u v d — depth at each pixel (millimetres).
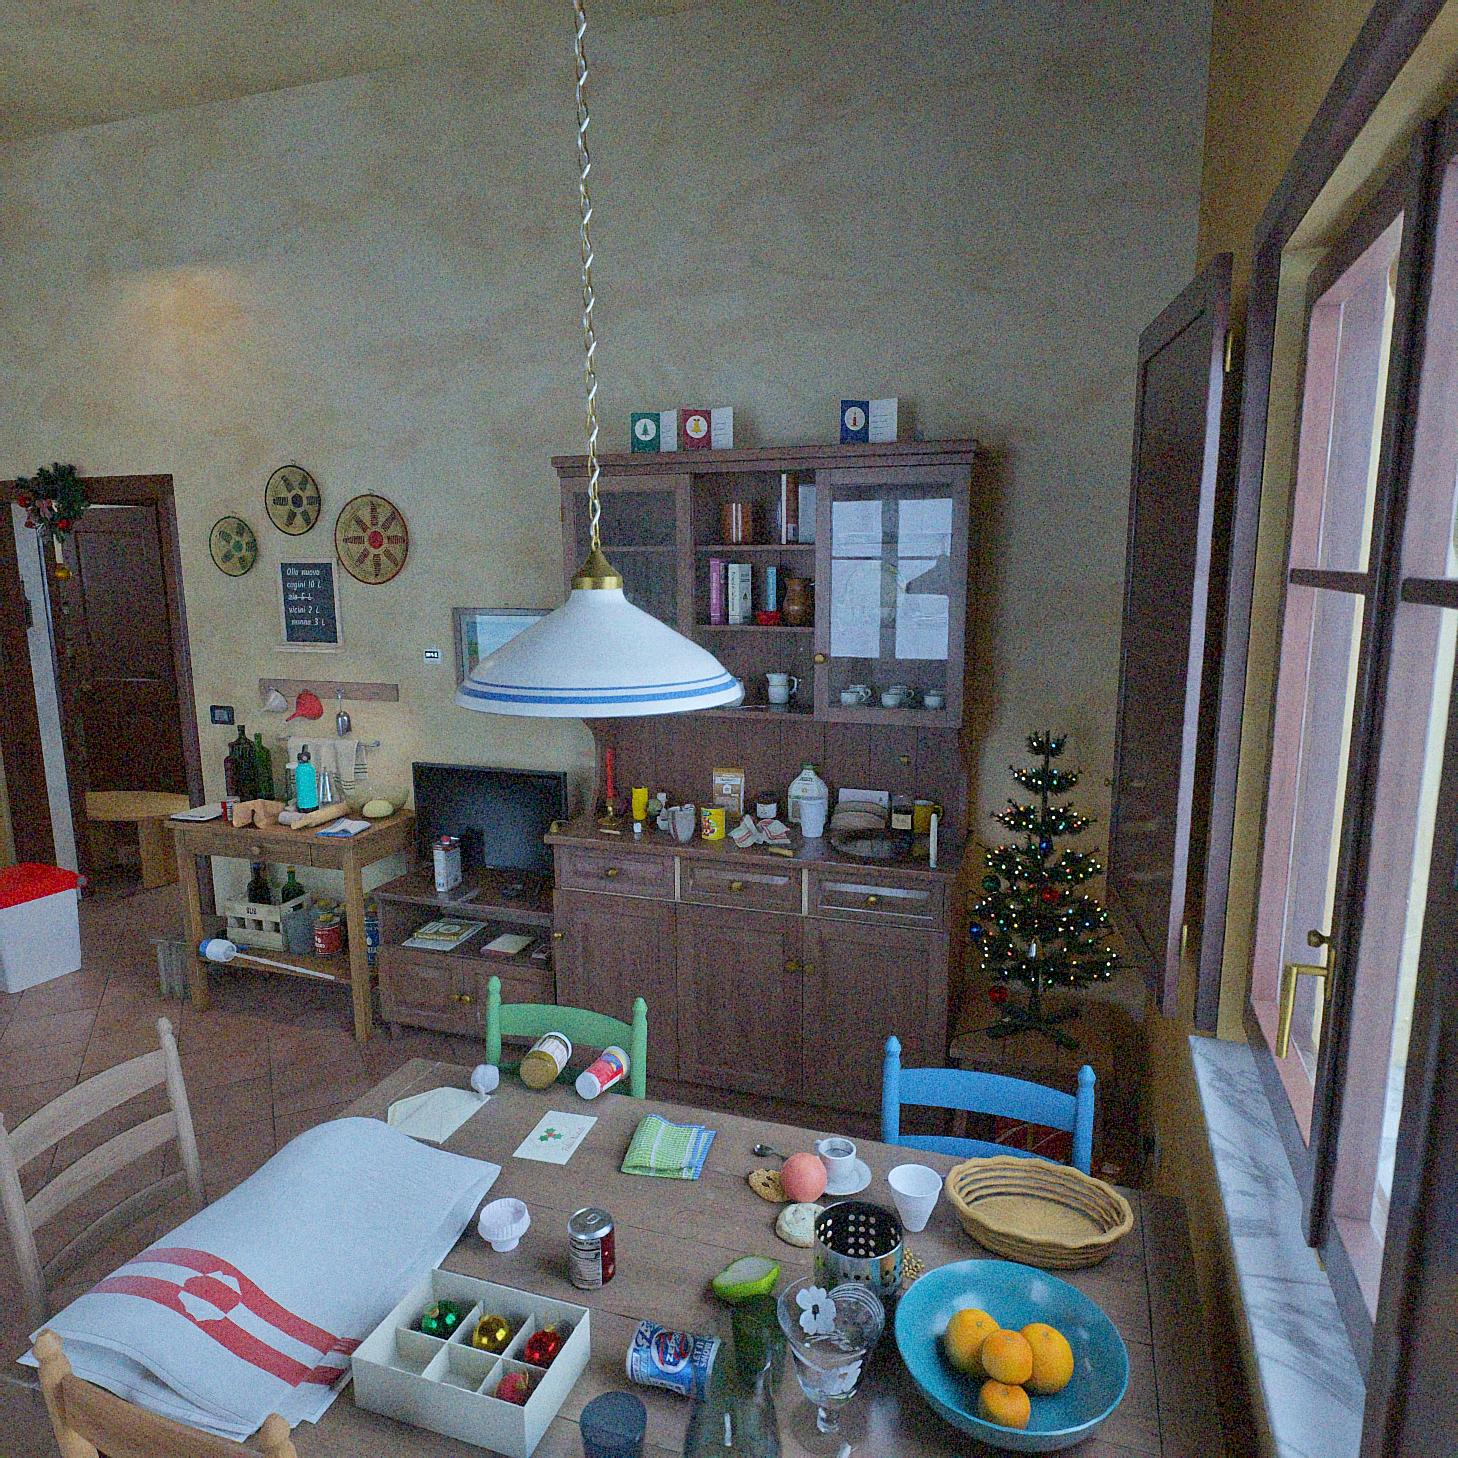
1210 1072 1624
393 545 3854
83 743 6632
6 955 4179
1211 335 1585
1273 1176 1353
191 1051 3716
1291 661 1526
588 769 3752
